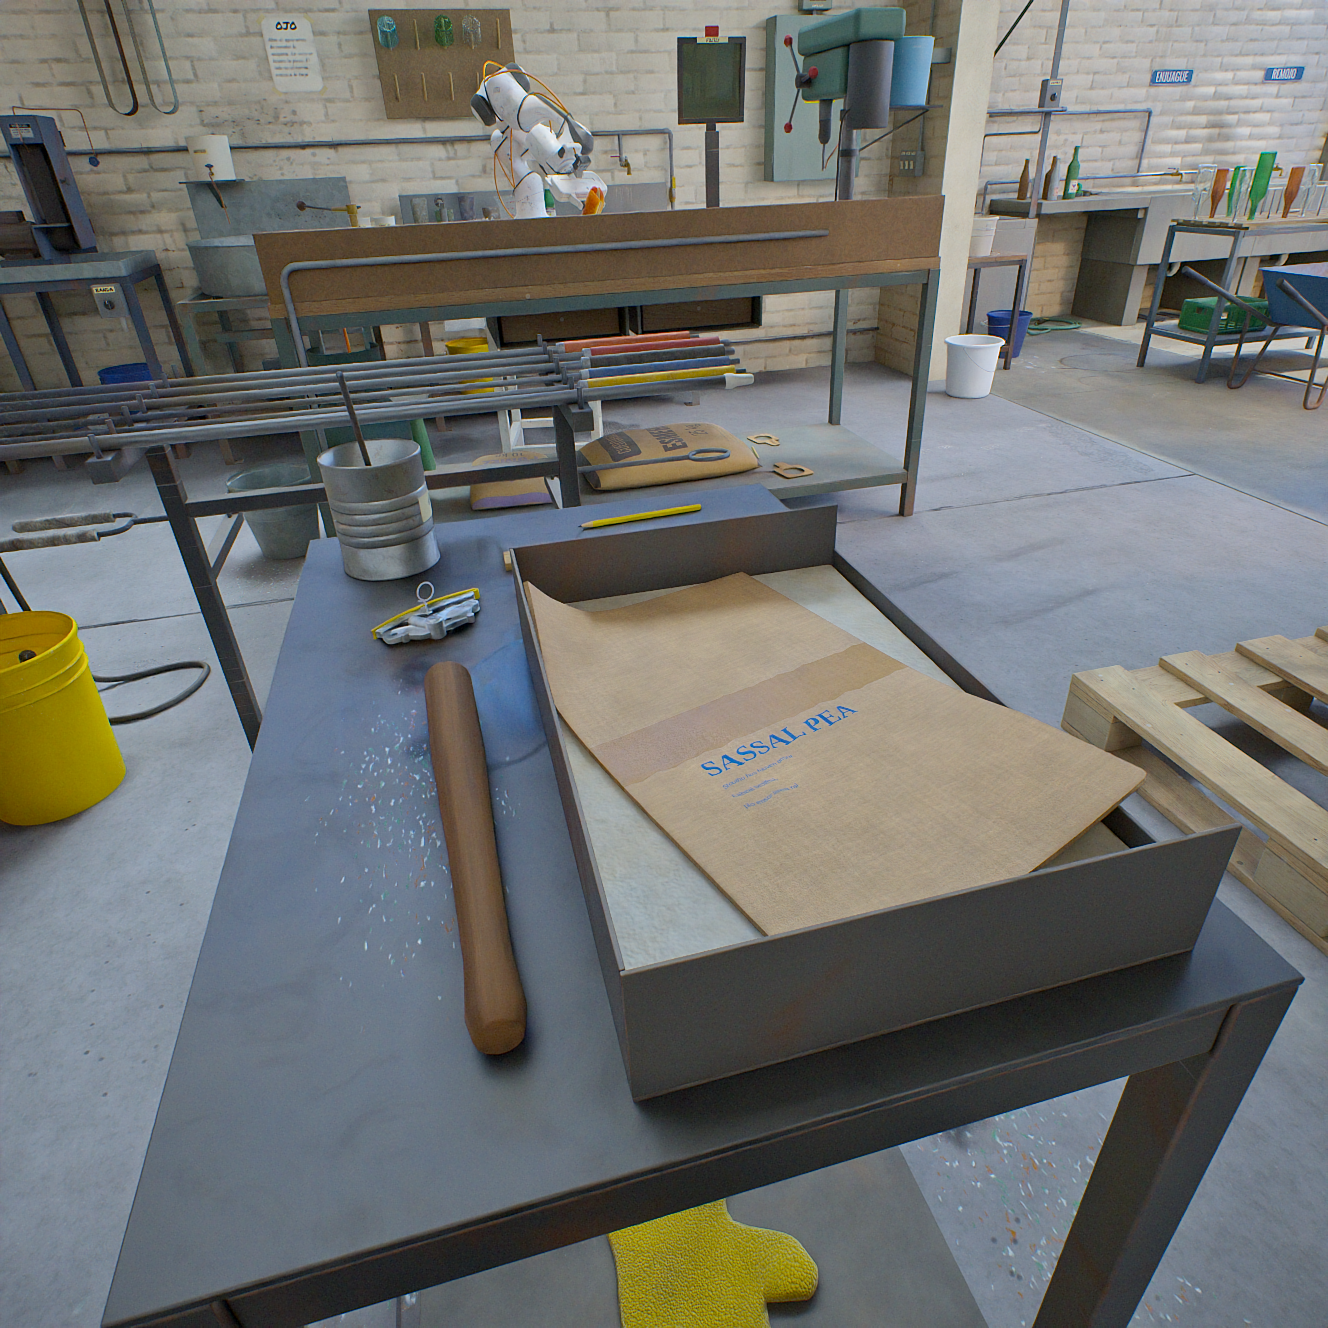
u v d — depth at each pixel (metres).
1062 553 2.798
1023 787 0.504
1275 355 5.136
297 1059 0.410
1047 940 0.407
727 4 4.283
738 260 2.539
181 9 3.774
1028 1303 0.998
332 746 0.631
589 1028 0.419
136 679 2.311
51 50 3.727
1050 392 4.577
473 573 0.887
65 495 3.679
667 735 0.572
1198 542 2.834
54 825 1.800
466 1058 0.407
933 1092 0.393
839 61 2.507
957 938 0.387
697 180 4.636
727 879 0.457
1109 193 6.012
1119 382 4.709
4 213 3.689
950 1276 0.884
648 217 2.420
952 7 4.084
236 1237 0.342
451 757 0.558
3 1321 1.020
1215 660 1.968
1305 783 1.773
